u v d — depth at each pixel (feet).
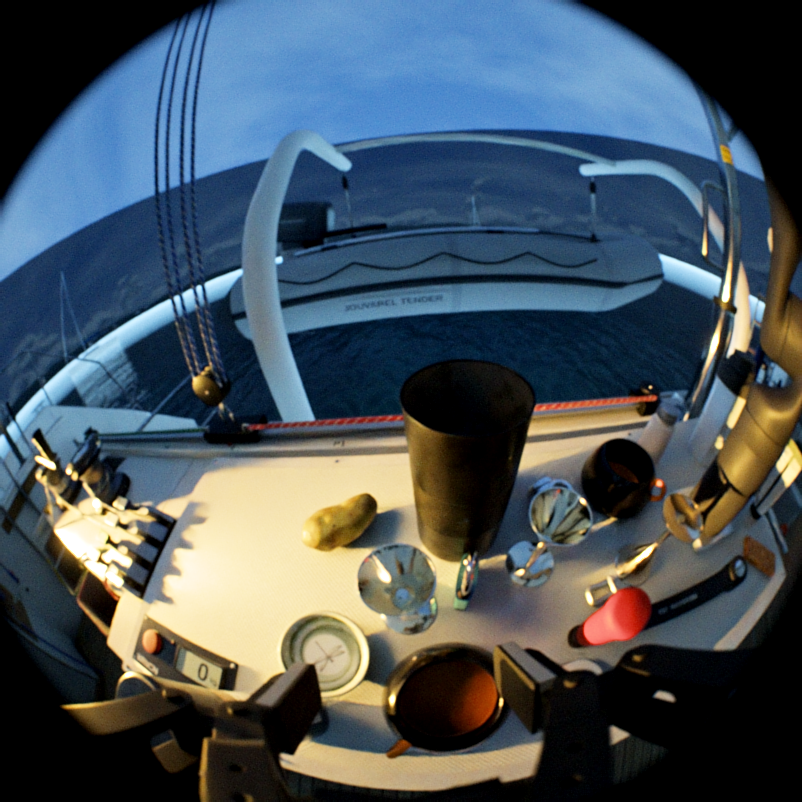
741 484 0.393
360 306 4.008
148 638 0.543
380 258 3.635
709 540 0.527
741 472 0.398
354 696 0.530
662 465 0.990
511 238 3.472
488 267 3.504
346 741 0.384
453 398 0.847
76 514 1.235
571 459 1.190
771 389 0.268
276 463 1.460
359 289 3.756
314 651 0.646
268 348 2.017
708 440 0.819
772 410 0.244
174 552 0.970
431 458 0.600
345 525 0.947
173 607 0.729
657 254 3.478
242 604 0.798
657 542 0.563
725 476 0.488
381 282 3.732
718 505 0.507
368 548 1.000
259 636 0.695
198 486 1.351
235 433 1.618
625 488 0.790
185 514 1.178
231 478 1.385
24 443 2.187
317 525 0.936
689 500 0.500
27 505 1.358
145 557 0.911
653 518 0.795
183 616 0.705
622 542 0.775
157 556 0.969
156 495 1.479
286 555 0.991
